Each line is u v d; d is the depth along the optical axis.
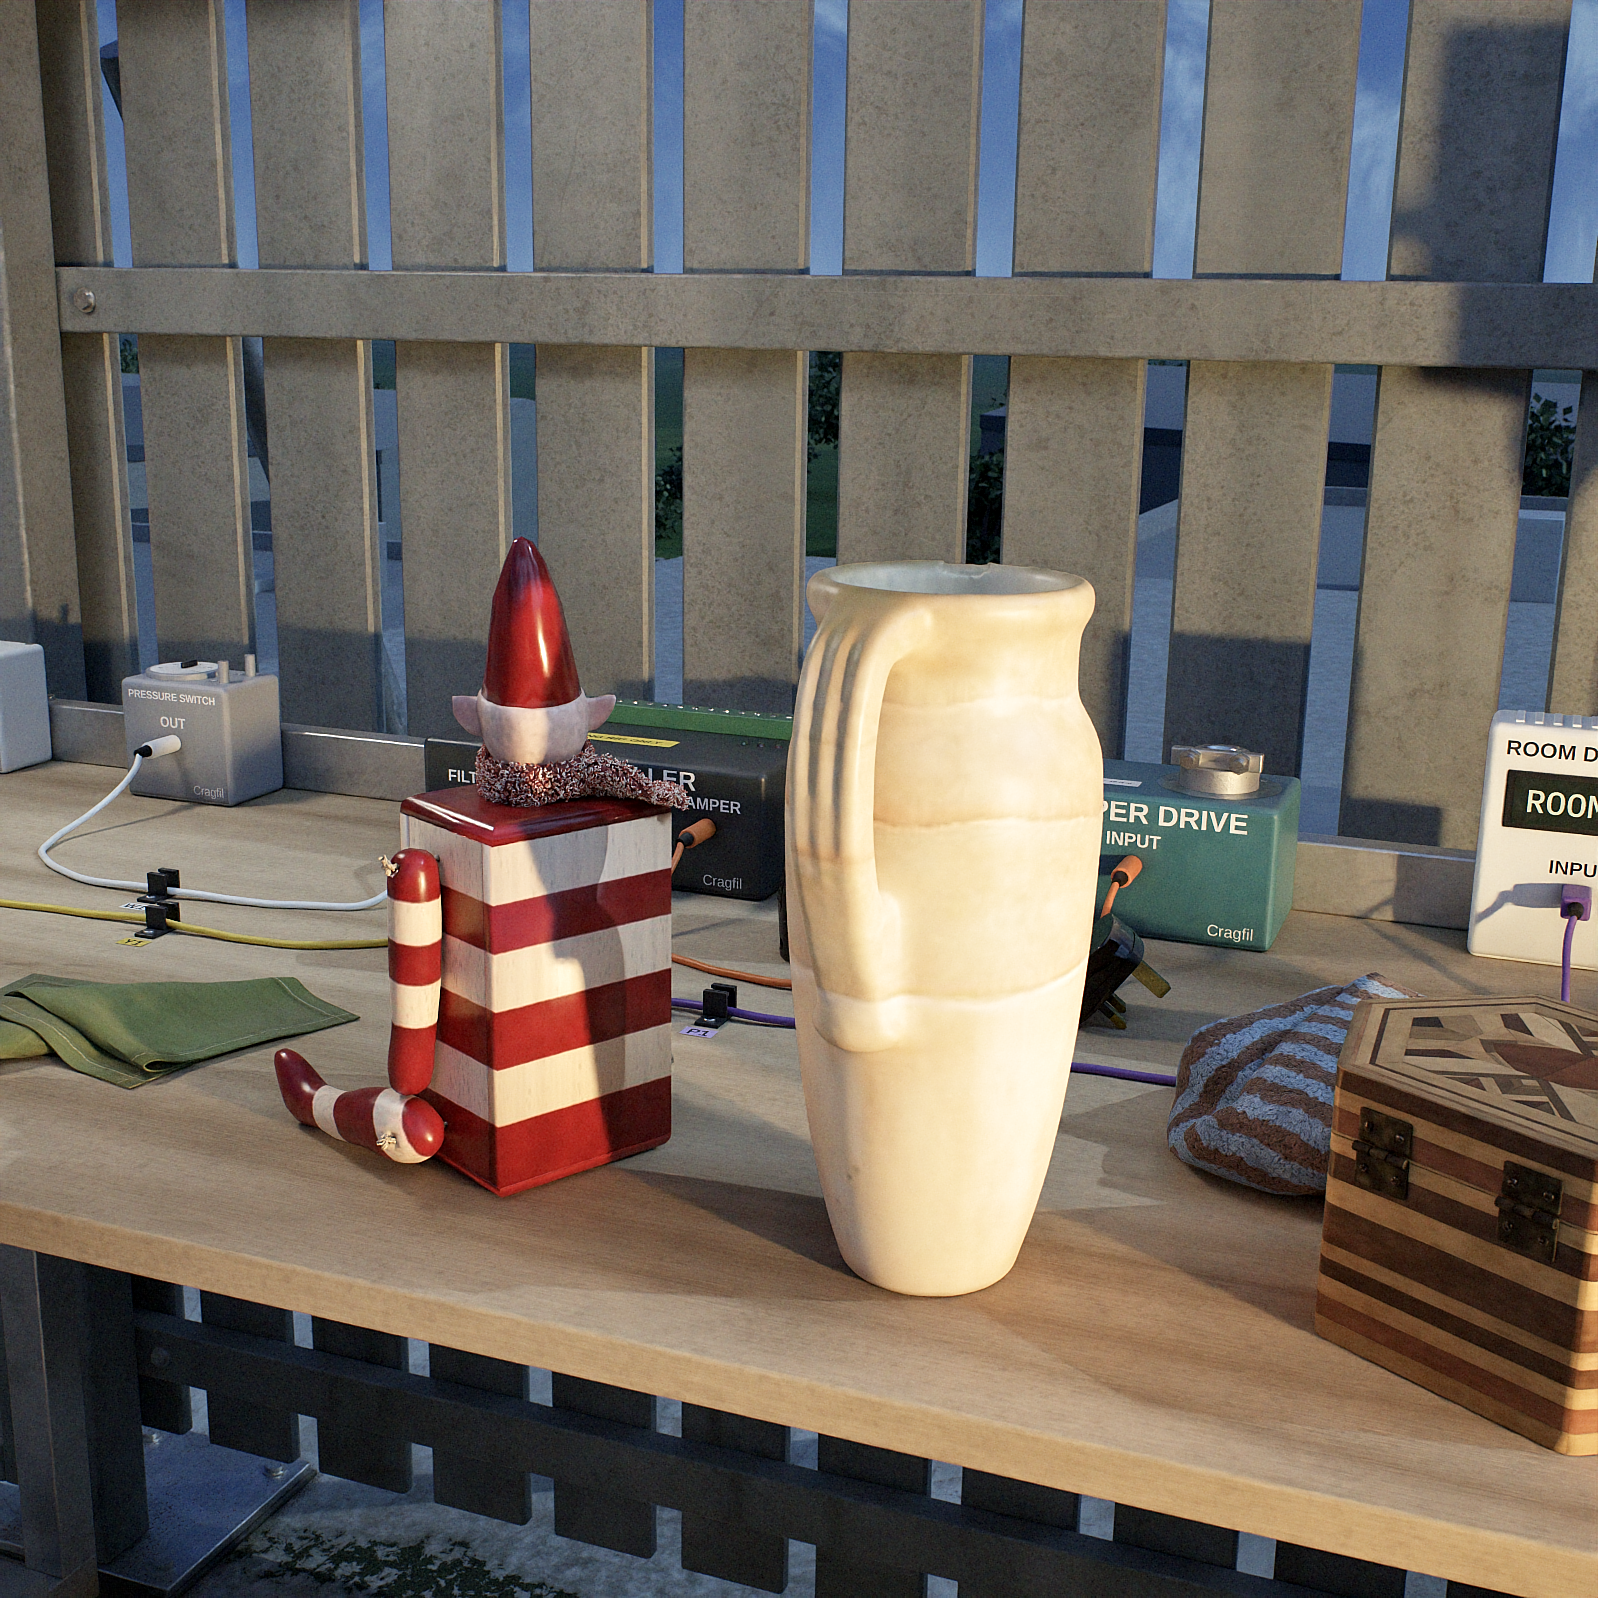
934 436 1.341
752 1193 0.737
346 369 1.499
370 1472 1.743
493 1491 1.695
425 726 1.545
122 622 1.632
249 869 1.144
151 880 1.084
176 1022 0.885
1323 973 0.995
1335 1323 0.634
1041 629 0.595
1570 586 1.214
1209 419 1.272
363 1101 0.745
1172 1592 1.440
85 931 1.027
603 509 1.446
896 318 1.302
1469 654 1.245
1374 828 1.292
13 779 1.348
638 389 1.414
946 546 1.356
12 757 1.363
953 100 1.286
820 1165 0.664
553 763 0.719
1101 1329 0.642
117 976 0.960
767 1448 1.580
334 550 1.540
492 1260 0.682
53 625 1.575
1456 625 1.244
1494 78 1.167
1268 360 1.222
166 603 1.611
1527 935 1.010
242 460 1.562
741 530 1.409
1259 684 1.298
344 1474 1.754
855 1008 0.610
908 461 1.352
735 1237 0.702
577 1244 0.694
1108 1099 0.831
